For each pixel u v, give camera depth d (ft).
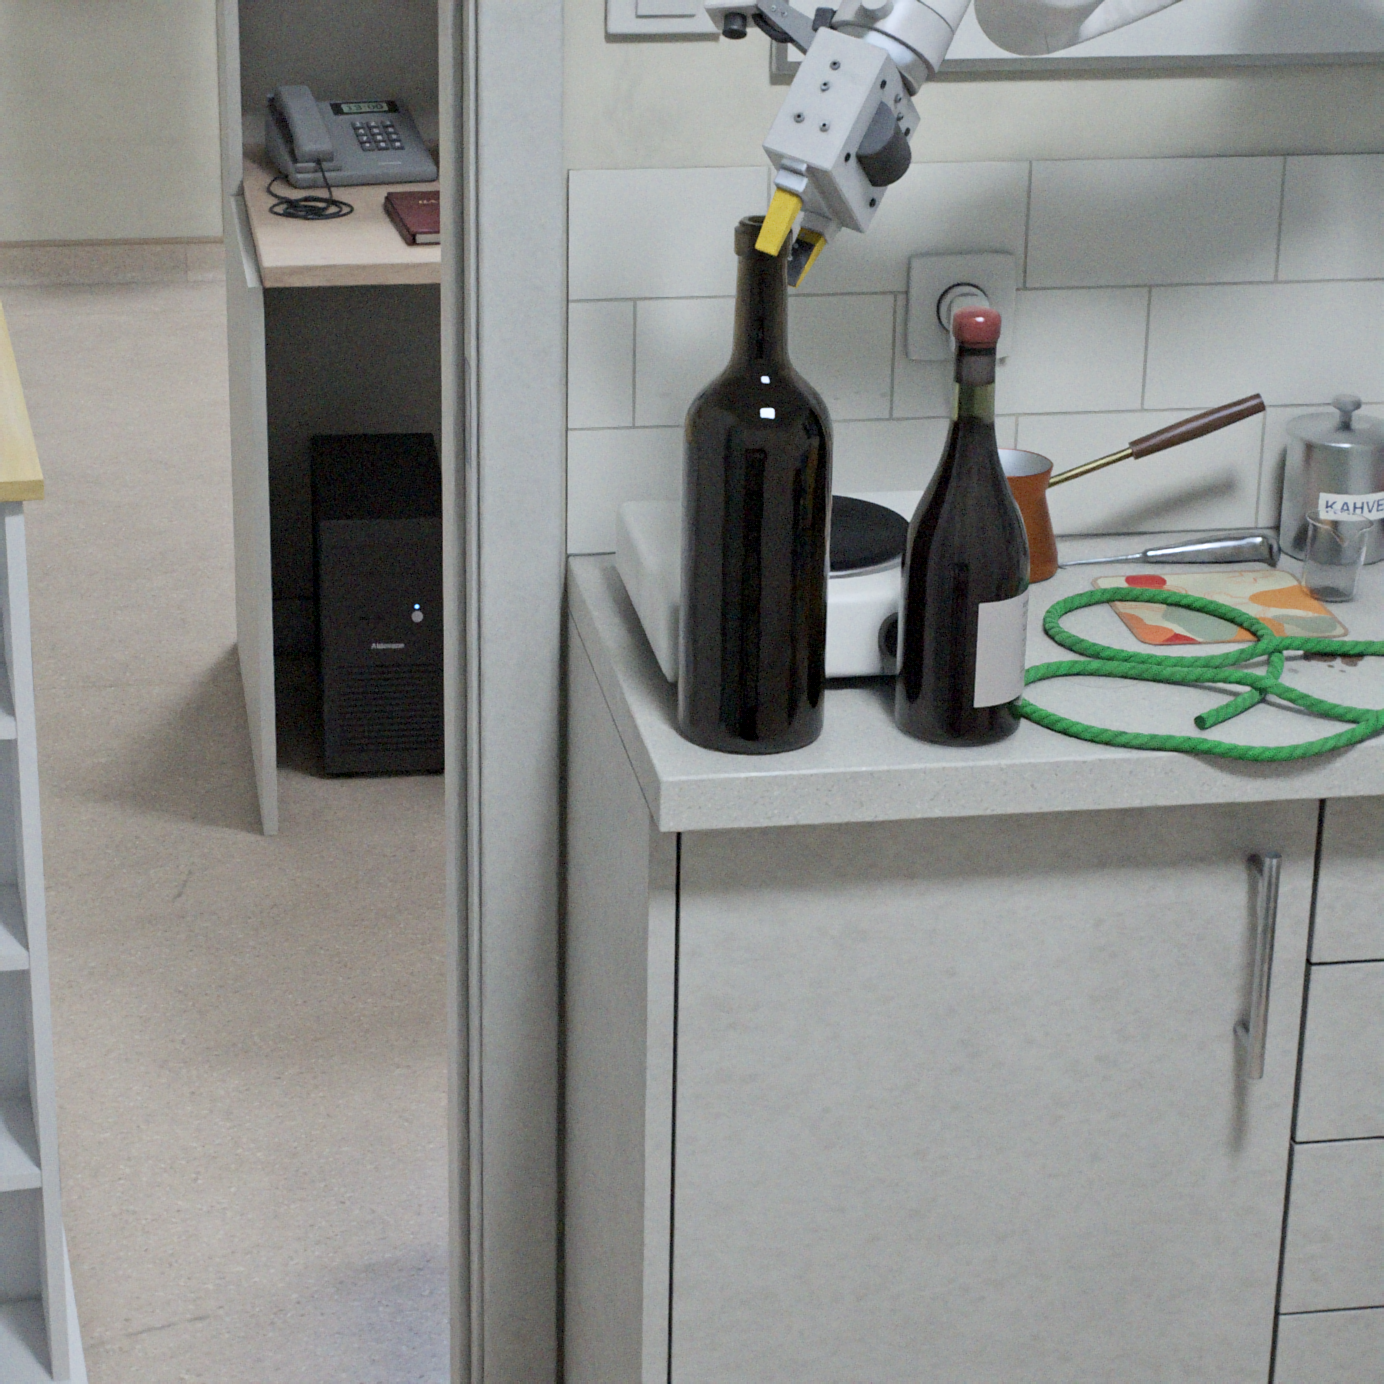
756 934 7.748
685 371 8.644
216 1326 10.880
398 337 16.008
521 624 8.789
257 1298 11.039
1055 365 8.803
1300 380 8.930
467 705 9.017
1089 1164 8.109
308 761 15.189
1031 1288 8.204
